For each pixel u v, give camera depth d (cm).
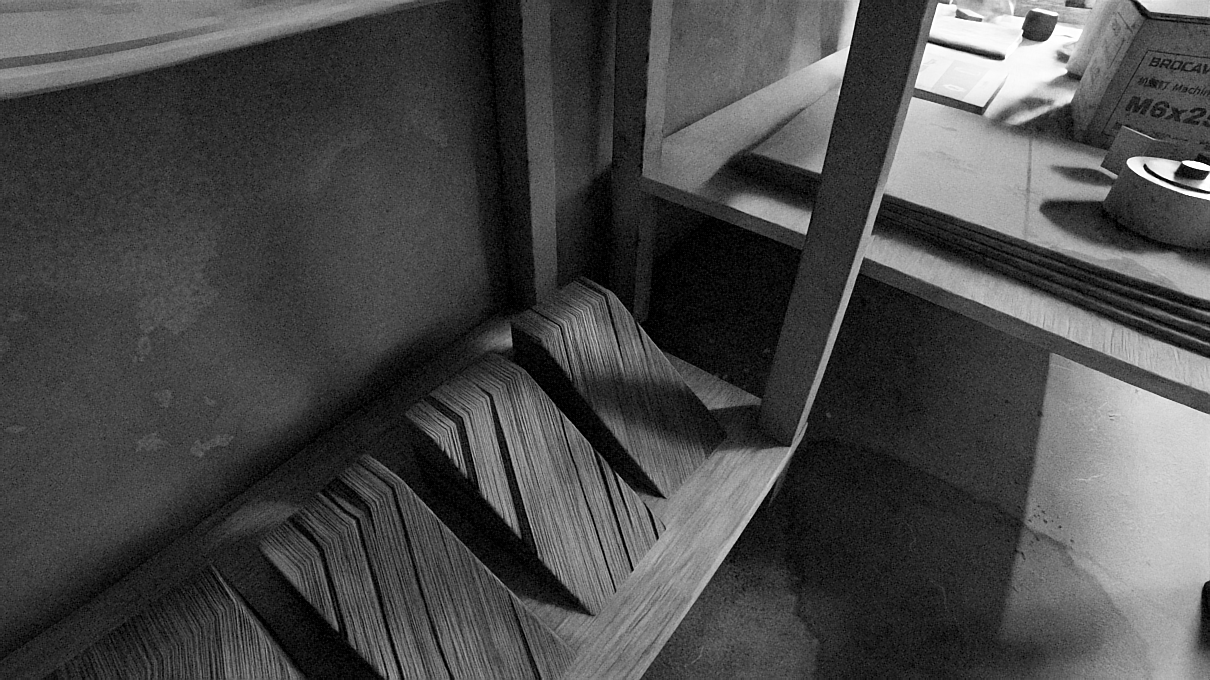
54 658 32.9
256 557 39.2
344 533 32.4
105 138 27.6
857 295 83.9
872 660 44.2
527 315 48.5
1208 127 66.8
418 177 46.8
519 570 40.0
